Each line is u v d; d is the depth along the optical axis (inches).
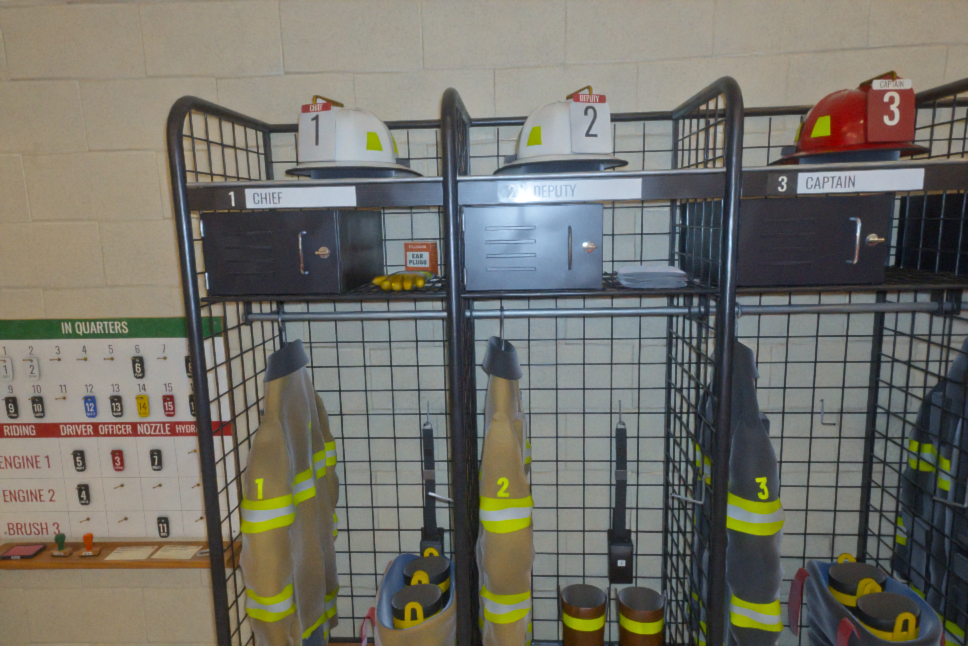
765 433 59.93
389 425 81.07
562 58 72.46
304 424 67.64
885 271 67.62
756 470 58.74
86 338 80.54
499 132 74.20
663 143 73.39
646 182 53.39
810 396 77.37
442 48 73.01
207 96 75.44
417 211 76.29
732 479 60.20
